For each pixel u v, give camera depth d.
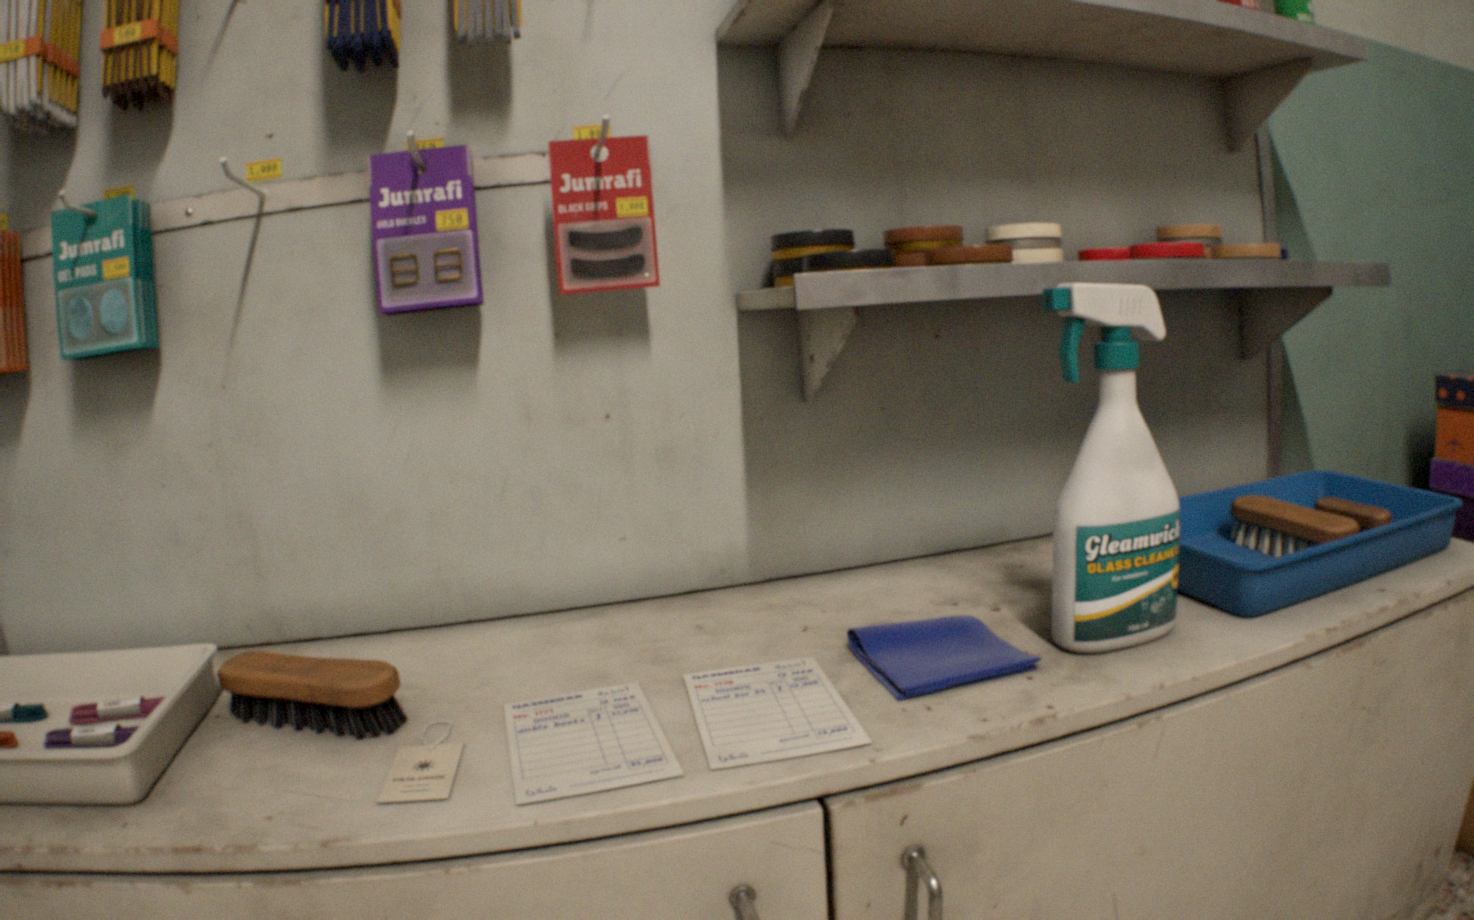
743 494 0.860
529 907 0.470
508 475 0.803
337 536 0.772
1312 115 1.002
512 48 0.747
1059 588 0.638
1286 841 0.627
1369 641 0.615
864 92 0.831
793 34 0.752
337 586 0.778
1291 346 1.036
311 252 0.731
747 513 0.864
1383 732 0.643
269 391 0.738
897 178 0.852
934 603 0.779
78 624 0.714
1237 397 0.995
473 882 0.460
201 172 0.693
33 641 0.702
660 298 0.814
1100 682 0.583
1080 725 0.552
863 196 0.846
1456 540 0.748
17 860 0.393
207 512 0.738
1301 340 1.040
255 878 0.433
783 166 0.823
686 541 0.853
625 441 0.825
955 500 0.917
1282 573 0.647
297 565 0.766
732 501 0.858
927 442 0.899
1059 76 0.879
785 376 0.853
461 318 0.773
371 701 0.570
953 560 0.900
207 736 0.573
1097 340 0.933
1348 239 1.044
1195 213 0.945
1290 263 0.765
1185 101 0.922
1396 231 1.070
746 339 0.839
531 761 0.539
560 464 0.813
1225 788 0.592
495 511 0.805
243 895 0.427
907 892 0.530
